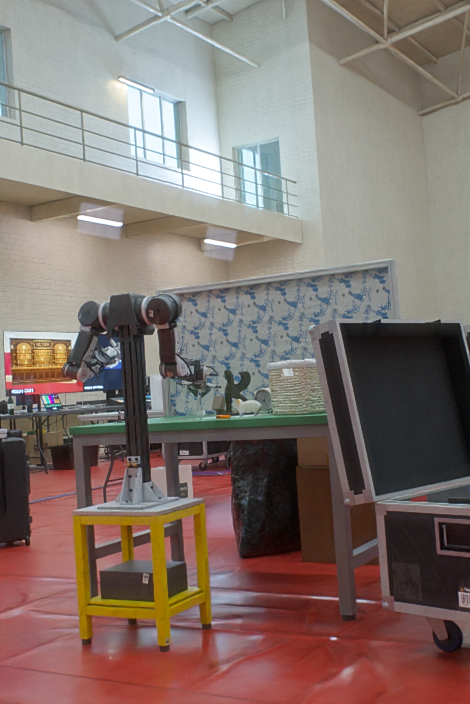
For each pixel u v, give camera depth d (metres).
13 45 17.746
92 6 19.947
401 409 3.269
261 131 23.461
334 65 24.011
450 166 29.267
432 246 29.583
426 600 2.760
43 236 18.052
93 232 19.378
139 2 19.128
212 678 2.767
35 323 17.669
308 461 4.490
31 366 11.906
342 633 3.163
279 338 4.300
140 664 2.961
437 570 2.729
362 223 24.792
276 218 21.741
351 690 2.576
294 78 22.965
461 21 27.031
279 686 2.652
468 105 28.960
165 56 22.232
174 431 3.687
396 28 26.349
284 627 3.293
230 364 4.428
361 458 2.927
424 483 3.252
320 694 2.560
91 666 2.976
